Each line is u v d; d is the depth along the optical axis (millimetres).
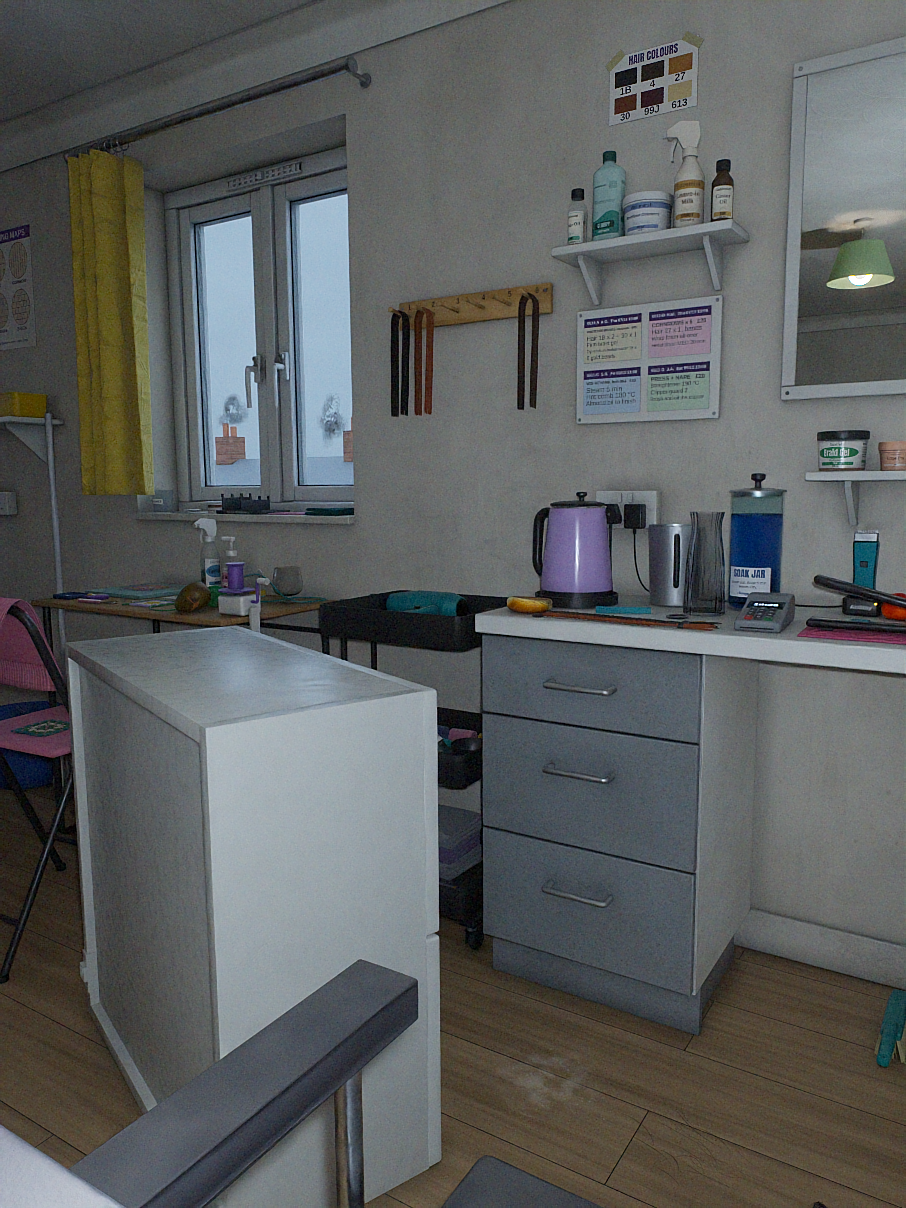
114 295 2761
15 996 1861
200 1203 517
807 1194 1330
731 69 1851
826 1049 1670
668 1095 1547
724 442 1945
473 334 2249
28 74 2665
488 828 1861
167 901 1352
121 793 1521
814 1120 1484
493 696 1816
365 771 1242
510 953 1926
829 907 1937
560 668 1726
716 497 1968
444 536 2364
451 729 2265
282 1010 1203
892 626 1479
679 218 1848
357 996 673
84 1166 506
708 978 1819
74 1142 1446
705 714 1613
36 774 3145
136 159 2765
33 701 3336
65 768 3086
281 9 2310
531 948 1895
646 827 1667
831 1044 1685
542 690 1753
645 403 2018
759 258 1864
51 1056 1664
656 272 1983
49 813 2904
